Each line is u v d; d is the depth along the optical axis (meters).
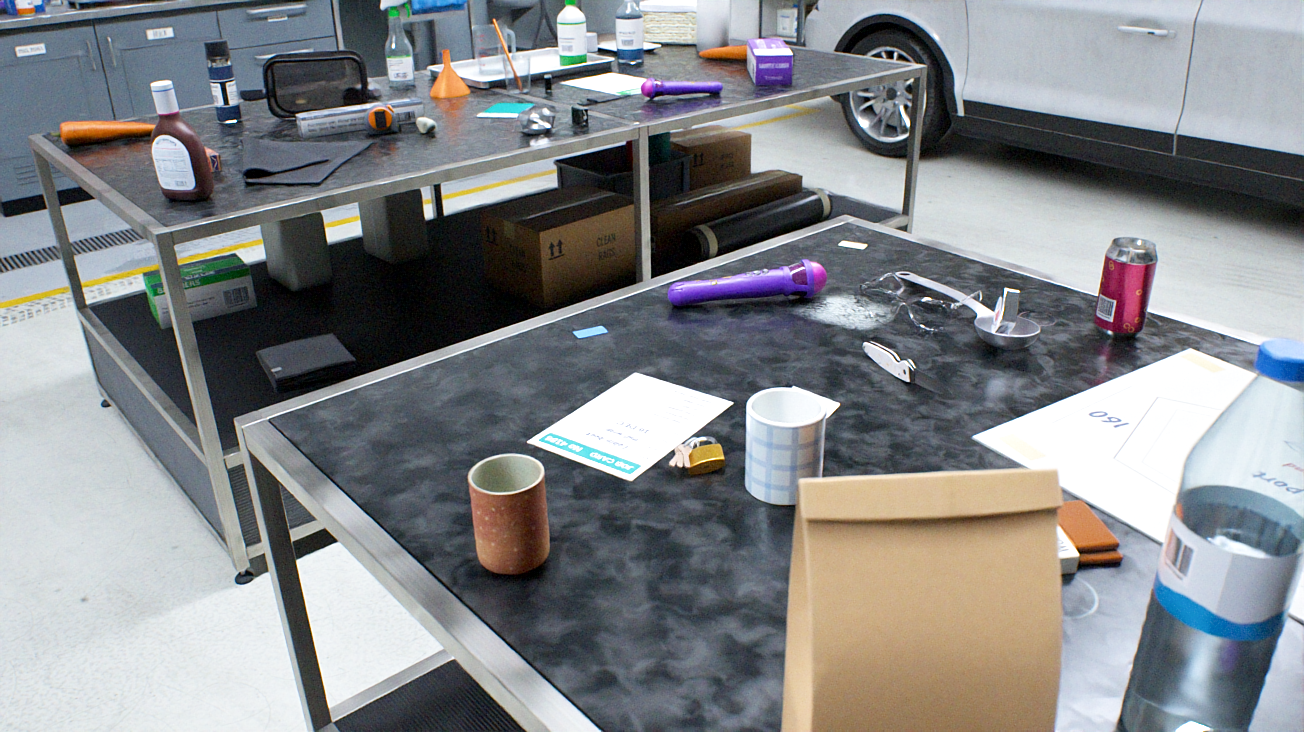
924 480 0.599
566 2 3.222
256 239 4.397
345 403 1.267
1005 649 0.600
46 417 2.975
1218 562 0.652
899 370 1.290
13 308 3.753
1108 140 4.444
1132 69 4.252
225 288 2.800
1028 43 4.574
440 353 1.392
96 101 4.832
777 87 2.987
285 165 2.271
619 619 0.893
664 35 3.733
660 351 1.383
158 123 2.011
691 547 0.985
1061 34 4.436
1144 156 4.362
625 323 1.469
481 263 3.142
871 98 5.410
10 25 4.467
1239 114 3.994
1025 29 4.559
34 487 2.628
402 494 1.079
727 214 3.278
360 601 2.195
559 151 2.437
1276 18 3.768
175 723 1.880
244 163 2.246
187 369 2.016
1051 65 4.529
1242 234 4.201
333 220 4.611
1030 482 0.601
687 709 0.795
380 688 1.514
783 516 1.029
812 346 1.387
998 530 0.604
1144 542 0.974
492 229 2.874
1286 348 0.619
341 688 1.959
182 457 2.353
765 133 5.907
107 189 2.177
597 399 1.260
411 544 0.999
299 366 2.419
